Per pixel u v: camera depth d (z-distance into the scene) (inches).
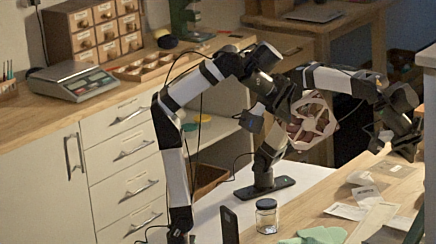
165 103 99.54
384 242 95.19
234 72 98.13
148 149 159.74
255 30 197.93
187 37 174.68
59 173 145.52
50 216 145.59
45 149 142.58
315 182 121.61
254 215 114.62
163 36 170.22
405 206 106.97
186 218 104.32
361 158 120.10
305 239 100.86
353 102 238.89
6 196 138.39
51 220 145.88
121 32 167.74
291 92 101.59
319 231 102.56
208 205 118.17
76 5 161.99
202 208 117.55
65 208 147.68
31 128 139.89
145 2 180.84
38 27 162.33
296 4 207.25
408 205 107.13
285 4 199.73
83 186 149.82
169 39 169.32
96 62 164.45
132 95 153.00
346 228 103.46
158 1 183.46
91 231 152.82
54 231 146.73
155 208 163.58
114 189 155.21
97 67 155.71
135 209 159.81
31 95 153.74
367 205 108.00
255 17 200.36
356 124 225.35
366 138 217.10
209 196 120.51
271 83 100.32
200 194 177.83
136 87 153.38
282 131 115.09
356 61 241.33
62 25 159.28
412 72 234.31
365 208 107.36
